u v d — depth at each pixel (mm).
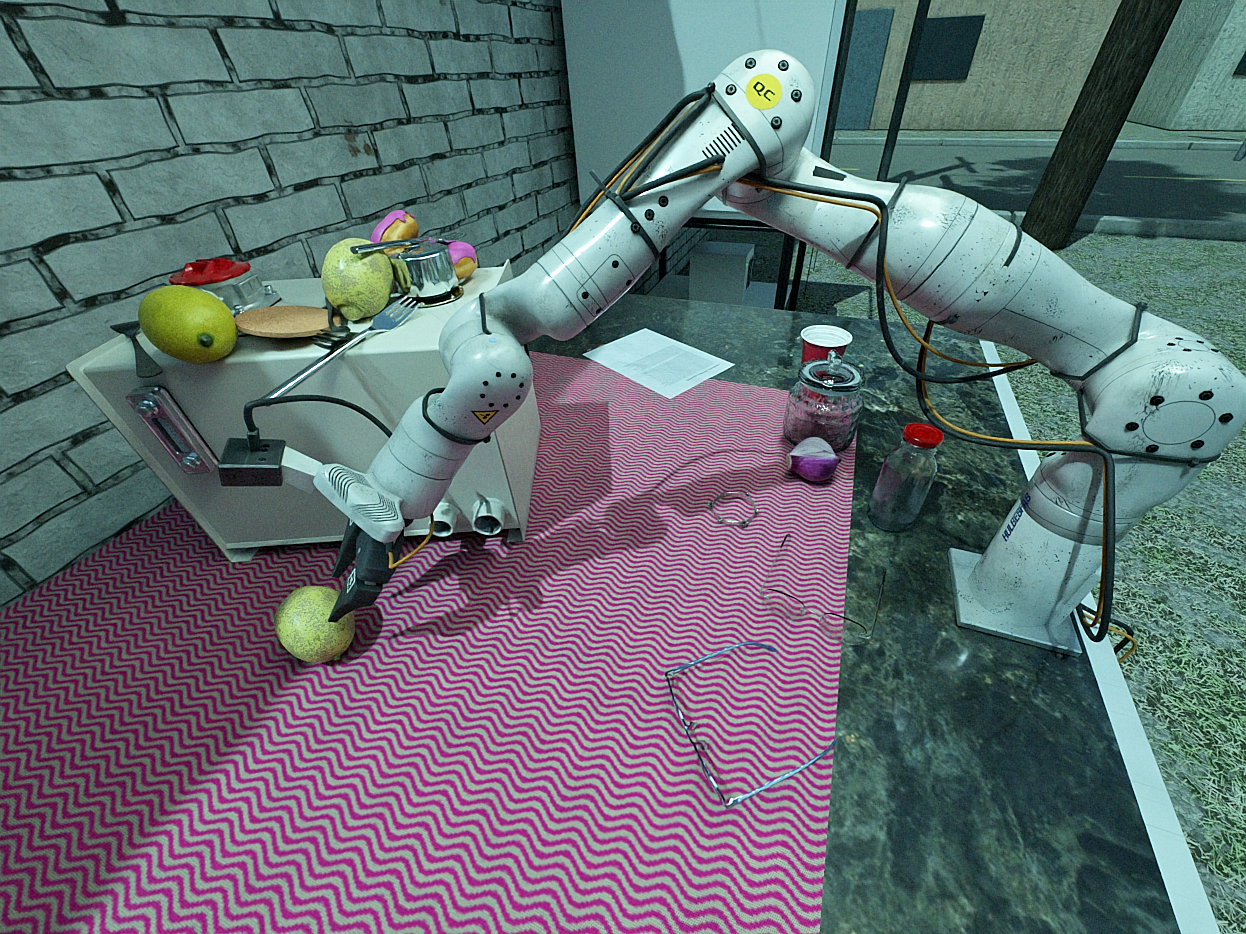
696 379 1055
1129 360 405
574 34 1742
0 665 574
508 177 1751
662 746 485
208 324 476
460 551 694
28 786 471
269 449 423
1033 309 410
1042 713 497
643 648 568
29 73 696
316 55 1061
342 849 426
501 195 1735
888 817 433
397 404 558
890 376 1043
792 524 714
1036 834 419
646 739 490
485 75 1545
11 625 618
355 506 424
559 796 453
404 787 463
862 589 623
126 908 398
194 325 468
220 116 922
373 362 524
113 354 531
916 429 624
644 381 1056
